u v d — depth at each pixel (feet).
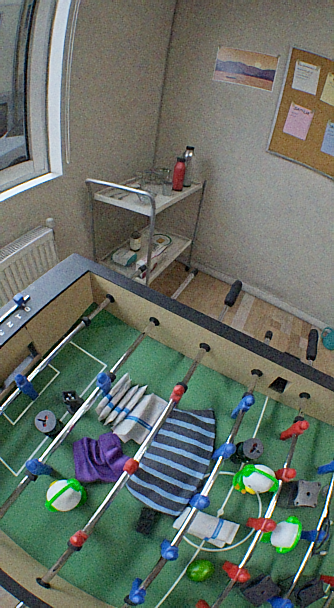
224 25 2.276
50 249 3.428
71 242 4.346
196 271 2.609
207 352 2.014
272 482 1.166
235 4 1.730
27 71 1.777
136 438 1.578
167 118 4.461
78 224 4.279
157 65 3.299
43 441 1.479
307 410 1.842
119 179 4.661
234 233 5.706
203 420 1.769
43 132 2.789
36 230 3.226
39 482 1.251
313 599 0.454
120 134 3.880
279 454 1.615
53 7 1.030
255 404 1.930
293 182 4.178
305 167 3.830
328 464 1.386
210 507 1.309
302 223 4.641
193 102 3.949
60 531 1.026
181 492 1.330
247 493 1.388
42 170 3.240
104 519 1.165
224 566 0.923
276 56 2.441
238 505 1.320
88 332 2.237
